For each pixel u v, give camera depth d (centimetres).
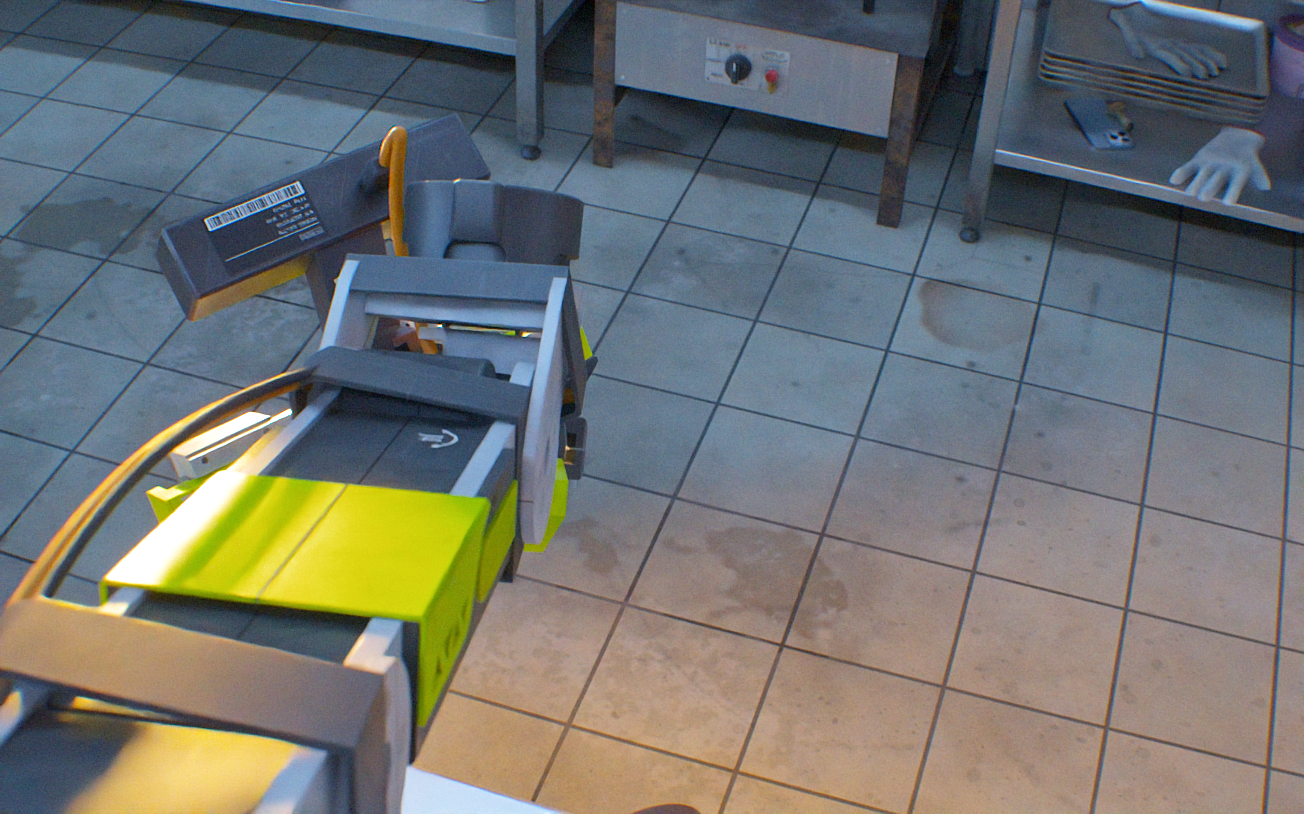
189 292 56.8
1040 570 209.4
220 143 278.3
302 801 26.0
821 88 252.5
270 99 289.5
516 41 261.6
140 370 232.9
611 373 235.6
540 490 49.6
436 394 46.7
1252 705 193.3
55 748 26.8
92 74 295.7
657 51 257.4
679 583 205.9
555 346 49.9
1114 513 217.6
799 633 200.4
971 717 191.3
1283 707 193.1
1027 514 216.9
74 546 31.8
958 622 202.4
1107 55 265.5
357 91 292.0
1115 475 223.1
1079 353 242.8
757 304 248.7
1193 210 273.1
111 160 273.8
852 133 286.3
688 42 254.6
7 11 314.7
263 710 27.8
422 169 60.9
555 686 193.0
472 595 38.4
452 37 266.1
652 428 227.2
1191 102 259.3
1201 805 182.2
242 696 28.1
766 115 289.7
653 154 278.8
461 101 290.1
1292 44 263.0
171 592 33.2
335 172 59.6
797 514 215.6
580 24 312.8
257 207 58.2
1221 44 271.2
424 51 303.4
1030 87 266.7
